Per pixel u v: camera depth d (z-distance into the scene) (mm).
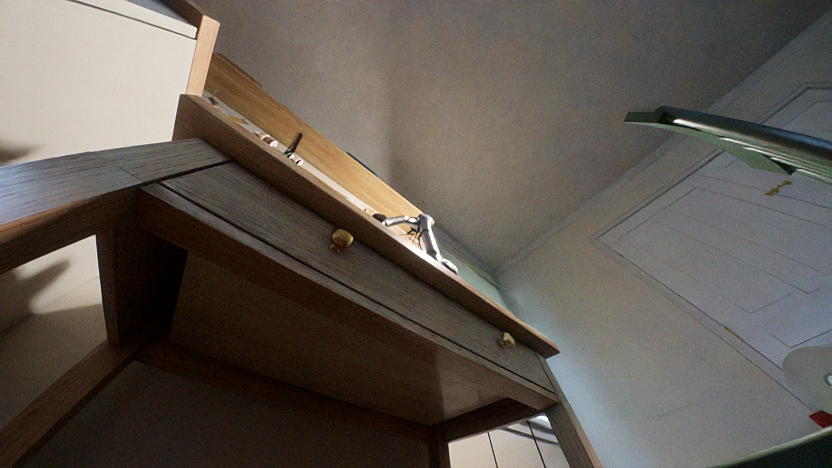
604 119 1724
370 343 367
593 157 1897
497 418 531
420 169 1982
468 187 2074
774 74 1400
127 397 347
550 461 973
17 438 216
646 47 1450
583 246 1970
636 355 1287
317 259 261
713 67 1489
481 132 1801
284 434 458
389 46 1490
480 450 767
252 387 433
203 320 338
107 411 322
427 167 1971
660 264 1438
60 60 200
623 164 1926
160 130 361
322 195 312
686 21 1353
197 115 253
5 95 176
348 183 1537
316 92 1648
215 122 258
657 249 1499
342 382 455
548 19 1391
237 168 275
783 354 861
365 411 549
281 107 1270
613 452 1132
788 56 1366
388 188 1556
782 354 864
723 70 1495
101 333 374
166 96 334
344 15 1396
